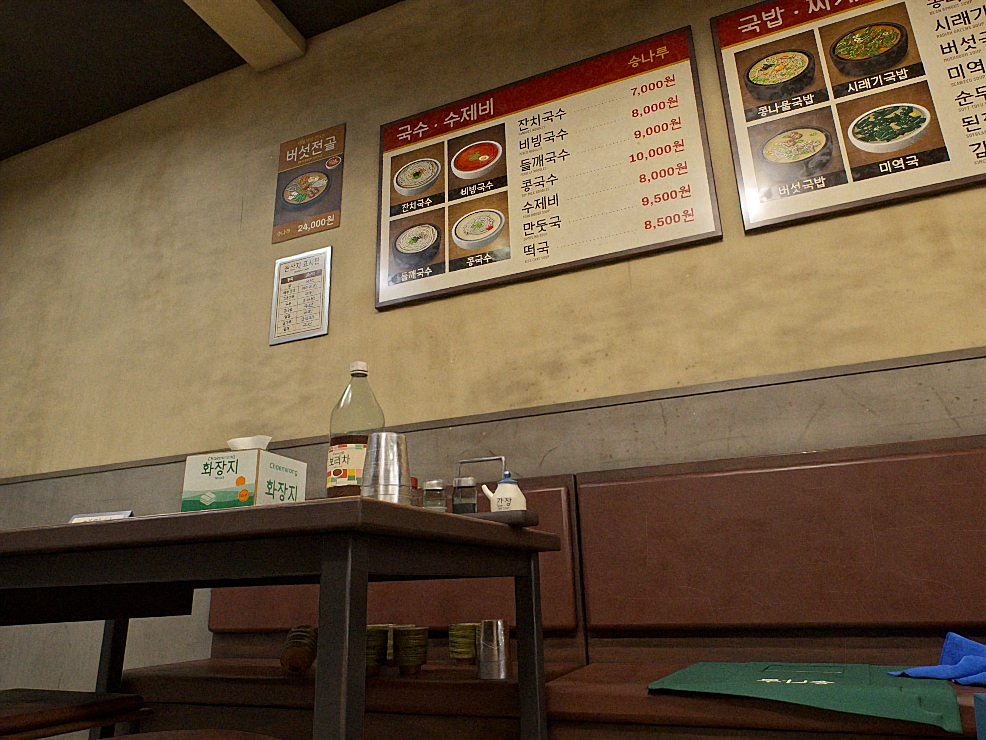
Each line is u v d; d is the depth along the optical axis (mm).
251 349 2351
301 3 2542
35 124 3140
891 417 1515
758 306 1703
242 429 2265
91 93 2959
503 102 2186
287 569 767
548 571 1631
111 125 3087
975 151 1583
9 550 902
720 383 1680
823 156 1722
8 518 2603
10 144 3271
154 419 2443
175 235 2687
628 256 1869
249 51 2656
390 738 1352
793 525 1450
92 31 2637
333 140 2478
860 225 1660
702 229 1796
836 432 1550
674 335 1768
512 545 1096
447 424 1953
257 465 860
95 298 2777
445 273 2087
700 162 1852
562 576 1614
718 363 1703
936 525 1350
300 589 1891
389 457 920
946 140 1615
